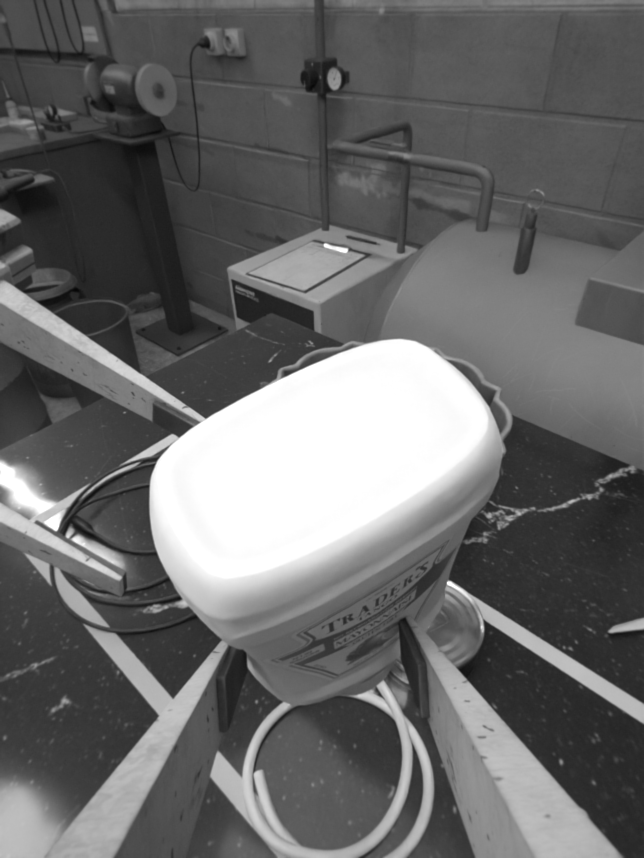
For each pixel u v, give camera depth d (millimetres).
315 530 90
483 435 98
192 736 99
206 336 2526
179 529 91
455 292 1033
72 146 2308
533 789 70
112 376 200
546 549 531
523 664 444
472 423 100
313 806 372
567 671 438
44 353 209
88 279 2604
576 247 1037
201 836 361
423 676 122
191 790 96
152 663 455
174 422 200
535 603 486
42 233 2363
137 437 685
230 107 1978
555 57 1237
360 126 1659
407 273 1094
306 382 109
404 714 416
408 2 1387
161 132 2031
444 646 418
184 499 95
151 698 432
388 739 403
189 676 445
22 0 2472
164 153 2376
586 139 1276
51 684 444
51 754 403
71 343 198
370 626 137
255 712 421
